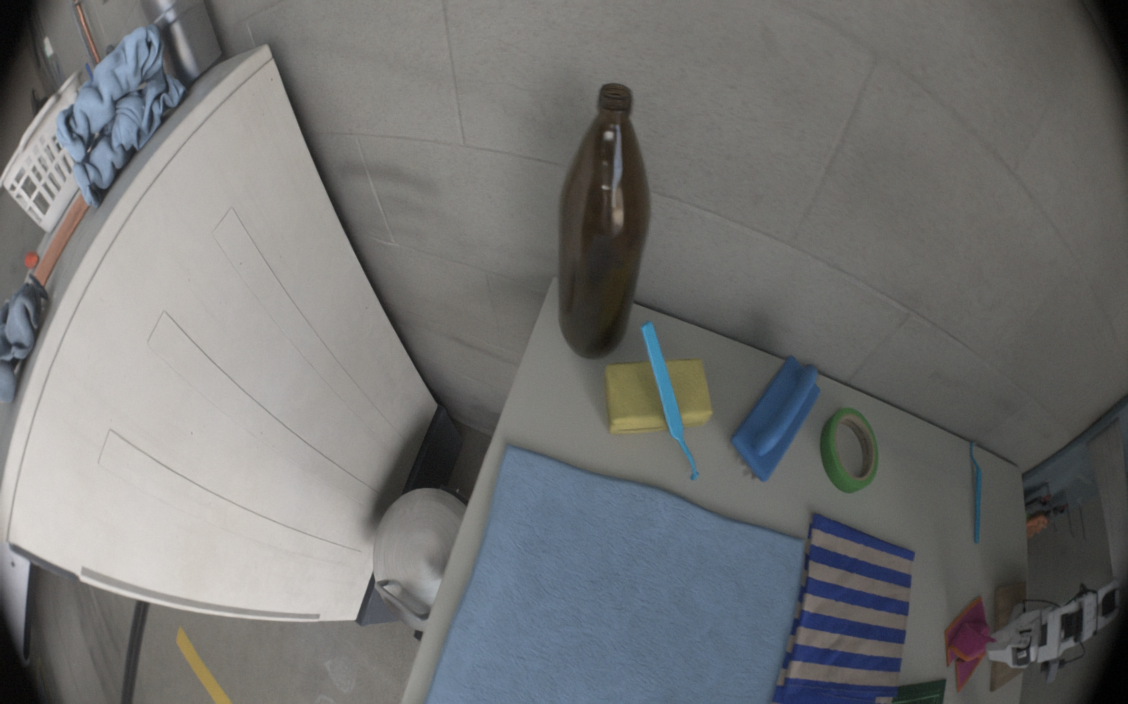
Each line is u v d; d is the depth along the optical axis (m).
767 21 0.207
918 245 0.261
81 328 0.127
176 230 0.237
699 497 0.383
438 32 0.305
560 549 0.355
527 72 0.318
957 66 0.133
